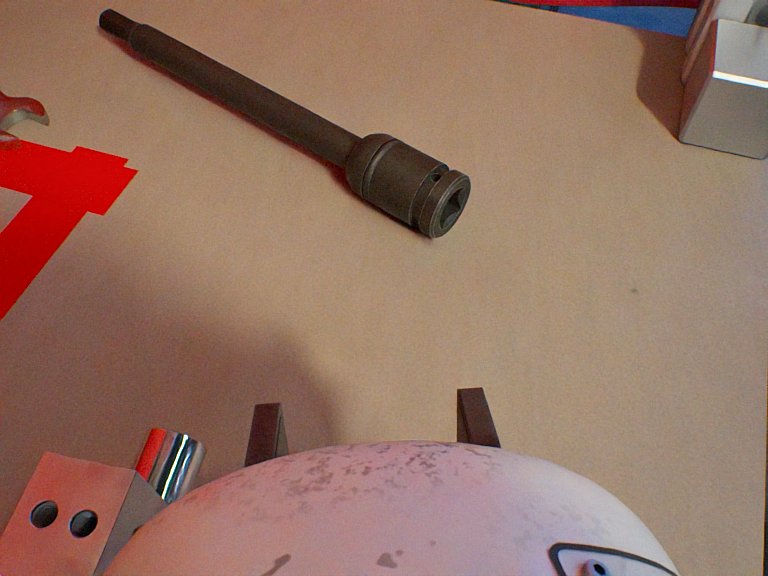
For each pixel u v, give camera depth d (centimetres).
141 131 28.5
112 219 25.6
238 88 27.0
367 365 21.8
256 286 23.7
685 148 27.4
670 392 21.0
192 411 20.9
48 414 20.9
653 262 24.0
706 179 26.4
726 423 20.4
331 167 27.1
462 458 7.4
